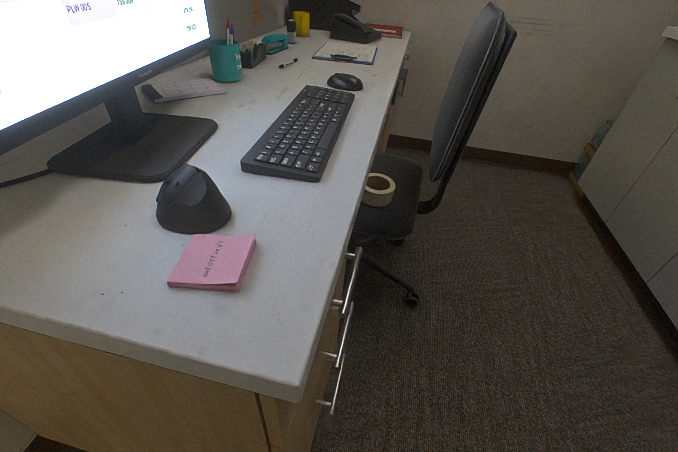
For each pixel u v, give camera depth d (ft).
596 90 6.036
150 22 1.647
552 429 3.073
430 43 6.159
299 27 4.794
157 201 1.375
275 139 1.918
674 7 5.113
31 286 1.088
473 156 7.311
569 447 2.962
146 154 1.752
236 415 1.155
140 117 1.857
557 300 4.324
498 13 2.099
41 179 1.573
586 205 6.212
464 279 4.508
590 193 5.736
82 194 1.502
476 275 4.583
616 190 5.090
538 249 5.115
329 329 2.248
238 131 2.146
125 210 1.433
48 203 1.434
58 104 1.187
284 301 1.112
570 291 4.465
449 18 5.853
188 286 1.123
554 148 6.839
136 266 1.188
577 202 6.290
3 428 2.227
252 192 1.608
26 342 1.172
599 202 5.446
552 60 5.901
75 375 1.288
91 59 1.311
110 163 1.656
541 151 6.935
